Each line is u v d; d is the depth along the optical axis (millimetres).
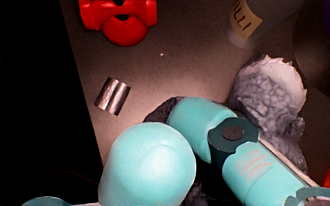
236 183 80
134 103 346
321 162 347
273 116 168
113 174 60
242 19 297
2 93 1149
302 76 360
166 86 351
